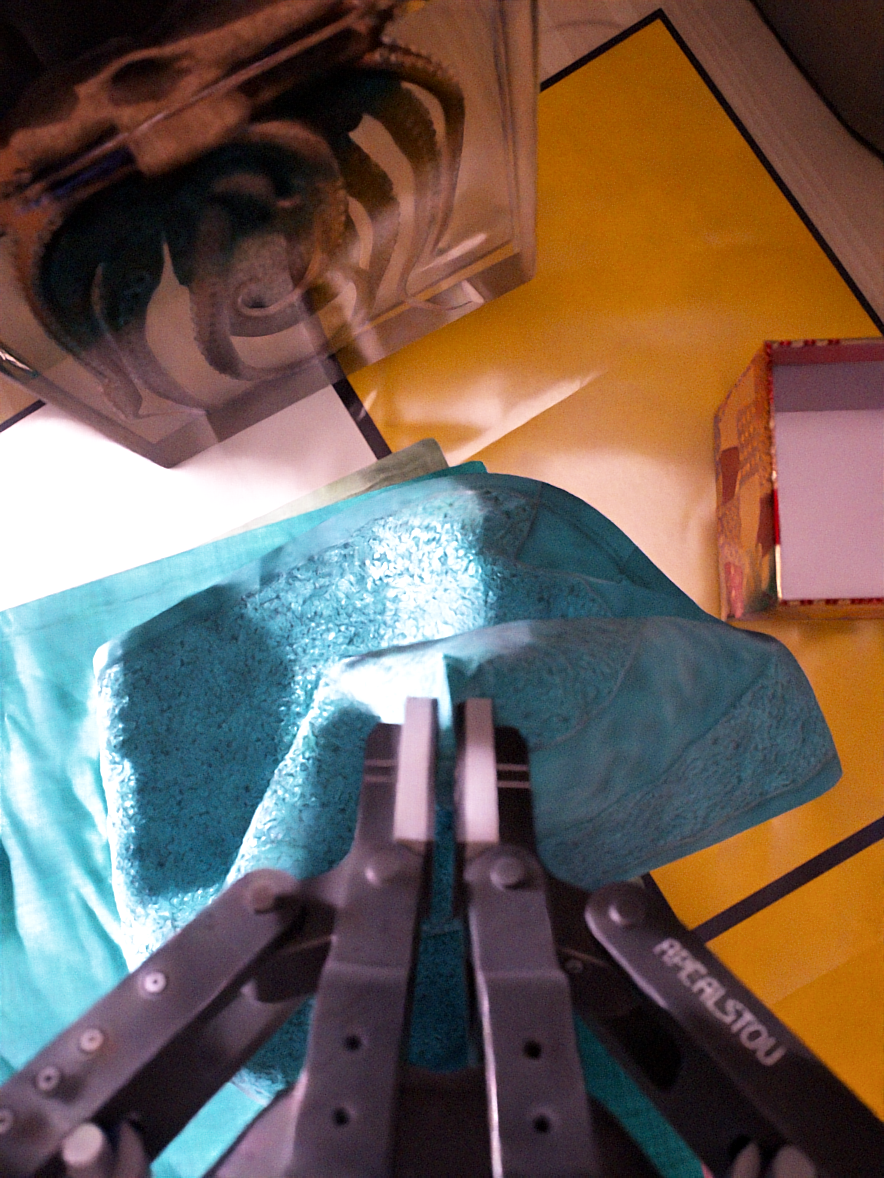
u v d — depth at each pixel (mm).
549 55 303
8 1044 285
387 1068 116
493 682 181
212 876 272
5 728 294
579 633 208
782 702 243
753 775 245
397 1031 120
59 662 294
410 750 168
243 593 286
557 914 146
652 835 240
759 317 288
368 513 285
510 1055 118
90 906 286
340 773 246
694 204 293
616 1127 118
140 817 273
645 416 288
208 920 137
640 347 291
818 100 294
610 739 203
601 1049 269
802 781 252
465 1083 122
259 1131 116
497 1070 116
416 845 153
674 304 291
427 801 158
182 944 134
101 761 277
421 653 210
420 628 274
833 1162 114
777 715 242
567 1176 107
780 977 270
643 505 286
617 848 236
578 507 283
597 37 302
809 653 278
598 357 292
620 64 299
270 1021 145
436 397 295
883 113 272
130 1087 119
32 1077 118
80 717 292
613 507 287
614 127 298
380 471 293
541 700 187
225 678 282
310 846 241
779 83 295
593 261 294
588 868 238
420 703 178
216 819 276
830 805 273
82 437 305
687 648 224
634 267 293
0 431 308
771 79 296
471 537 264
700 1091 129
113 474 303
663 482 286
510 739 177
